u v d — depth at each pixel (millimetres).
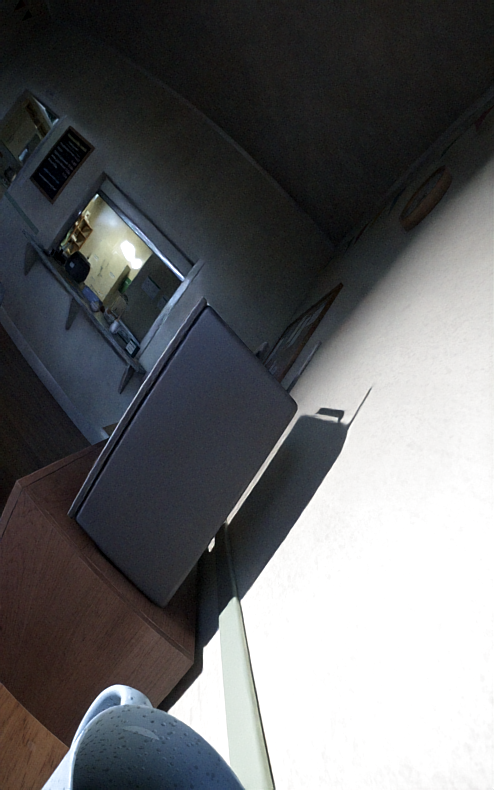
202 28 2024
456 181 861
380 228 1723
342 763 207
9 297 2970
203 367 565
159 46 2518
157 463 560
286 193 3341
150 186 3165
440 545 279
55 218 3016
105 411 3199
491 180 589
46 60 2800
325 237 3424
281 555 580
